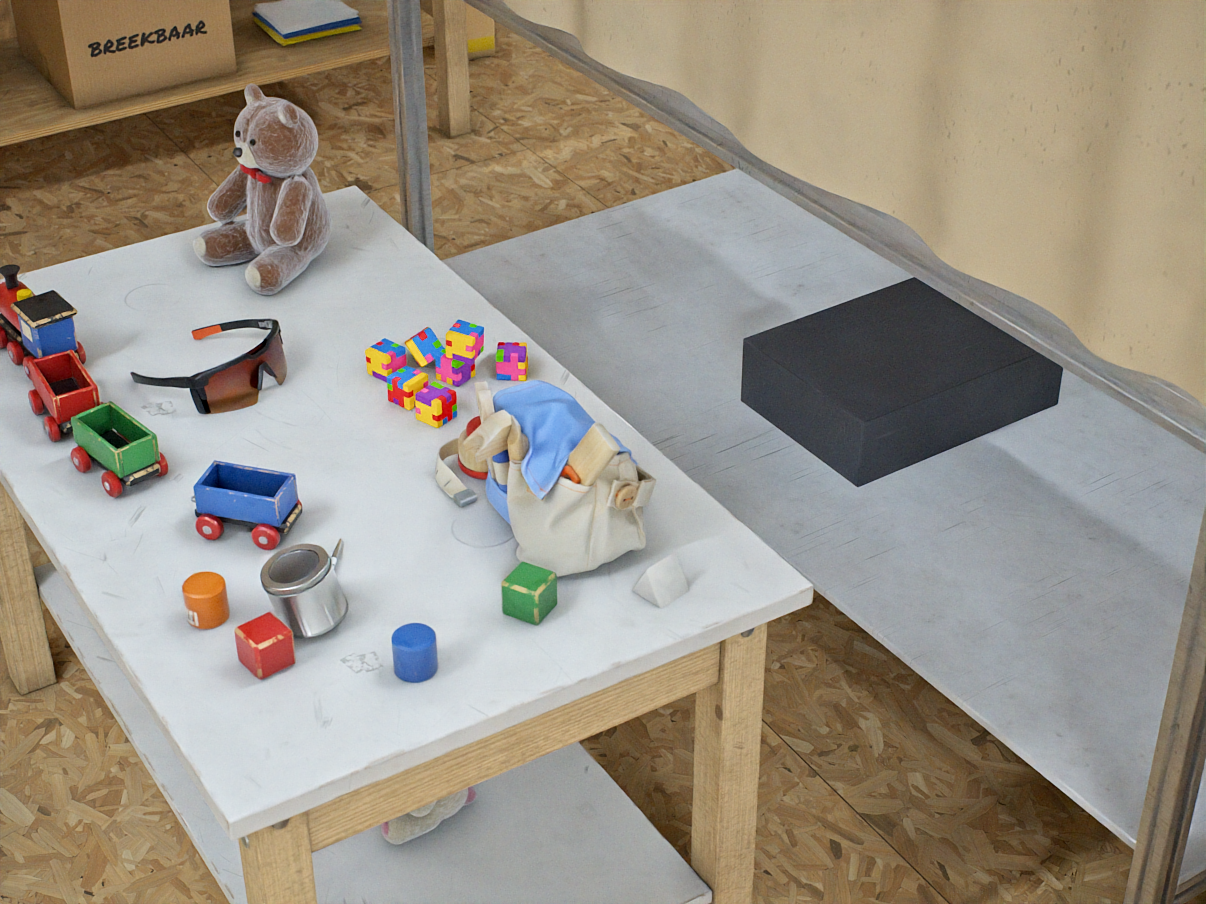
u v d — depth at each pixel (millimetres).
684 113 2266
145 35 3657
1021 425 2722
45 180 3867
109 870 2357
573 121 4080
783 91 2039
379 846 2167
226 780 1679
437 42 3931
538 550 1889
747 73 2087
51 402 2079
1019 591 2419
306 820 1730
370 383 2197
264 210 2358
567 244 3158
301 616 1810
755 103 2085
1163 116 1626
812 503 2573
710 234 3183
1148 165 1655
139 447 2002
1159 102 1623
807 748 2527
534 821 2198
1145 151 1651
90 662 2425
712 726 1996
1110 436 2699
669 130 4042
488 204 3775
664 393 2793
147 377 2161
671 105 2282
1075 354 1868
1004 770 2492
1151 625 2365
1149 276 1702
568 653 1814
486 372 2215
